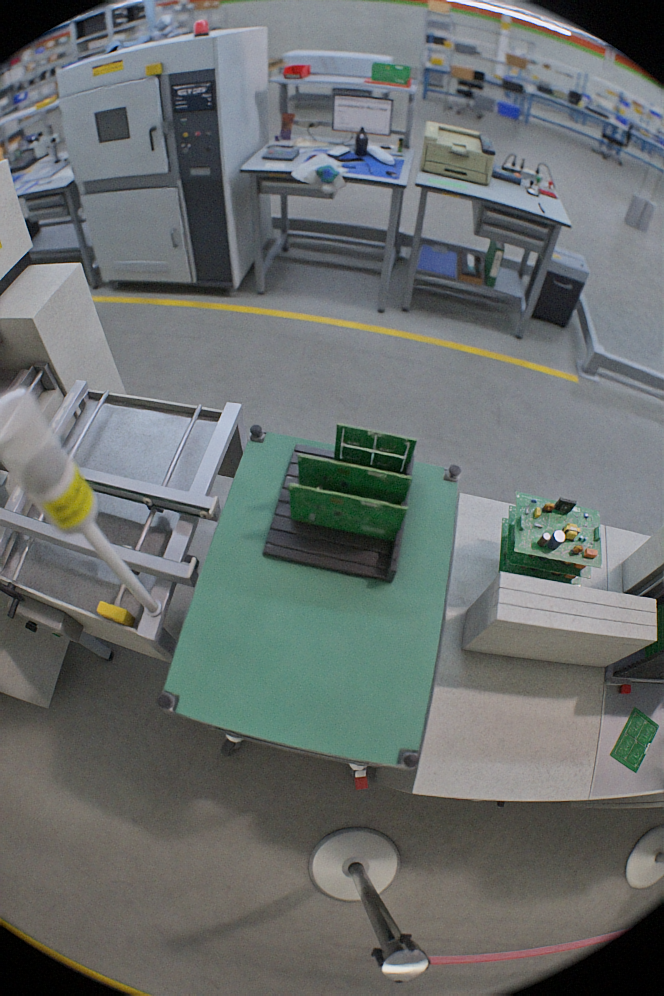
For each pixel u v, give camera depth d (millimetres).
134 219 2376
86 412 1280
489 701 1018
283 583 886
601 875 1230
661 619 918
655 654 853
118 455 1206
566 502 1010
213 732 1627
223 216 2344
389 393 2452
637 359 2743
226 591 875
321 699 780
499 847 1375
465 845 1392
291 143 2245
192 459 1202
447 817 1459
